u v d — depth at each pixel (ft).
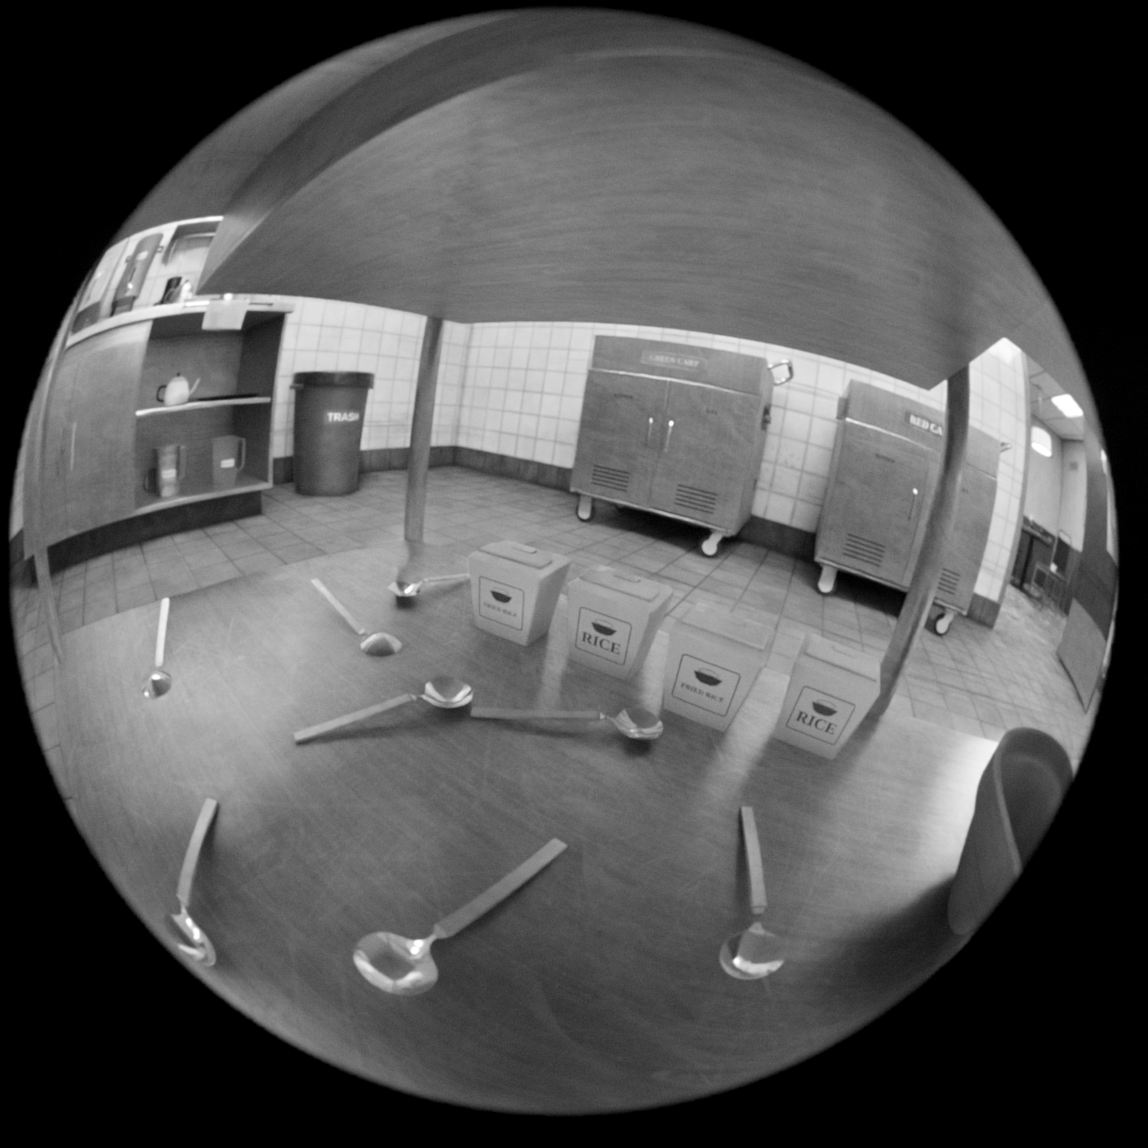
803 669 1.279
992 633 4.991
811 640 1.416
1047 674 3.359
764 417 6.052
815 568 6.869
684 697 1.467
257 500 5.290
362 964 0.474
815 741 1.299
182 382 3.796
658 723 1.389
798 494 7.148
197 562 3.592
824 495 6.894
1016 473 4.458
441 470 10.156
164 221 0.646
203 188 0.614
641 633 1.569
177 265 3.401
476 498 7.835
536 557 1.786
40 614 1.396
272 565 3.917
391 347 8.310
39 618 1.339
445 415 10.326
